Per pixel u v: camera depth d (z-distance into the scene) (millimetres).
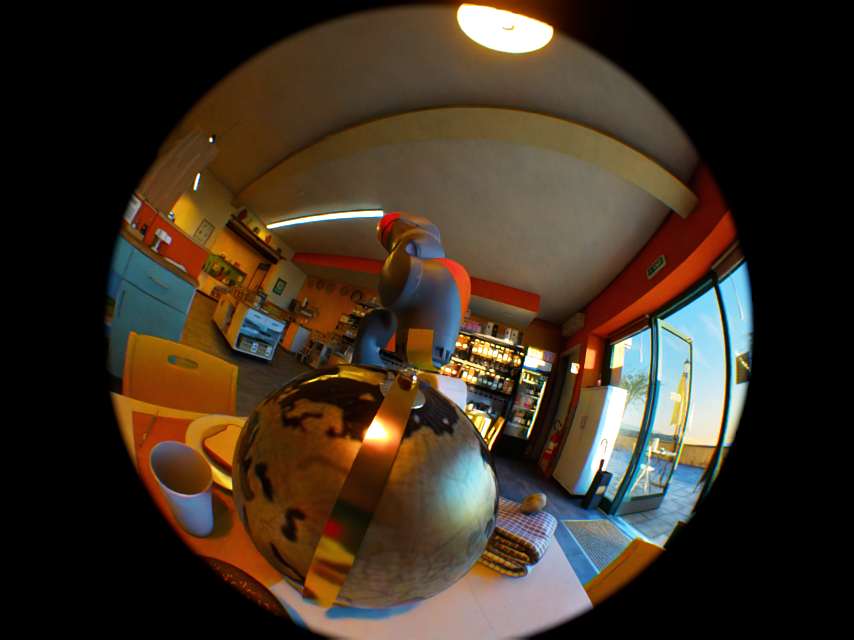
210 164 1376
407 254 304
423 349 280
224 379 375
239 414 1049
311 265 5211
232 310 2600
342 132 1221
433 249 430
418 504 52
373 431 62
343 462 55
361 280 4978
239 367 1872
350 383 91
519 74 454
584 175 1062
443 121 1008
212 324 2523
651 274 1097
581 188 1208
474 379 3663
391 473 57
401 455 64
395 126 1133
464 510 57
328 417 69
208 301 4047
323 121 1195
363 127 1163
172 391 185
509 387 3463
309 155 1534
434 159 1626
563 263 2321
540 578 80
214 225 2520
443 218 2527
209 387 320
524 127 827
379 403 83
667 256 827
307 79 553
